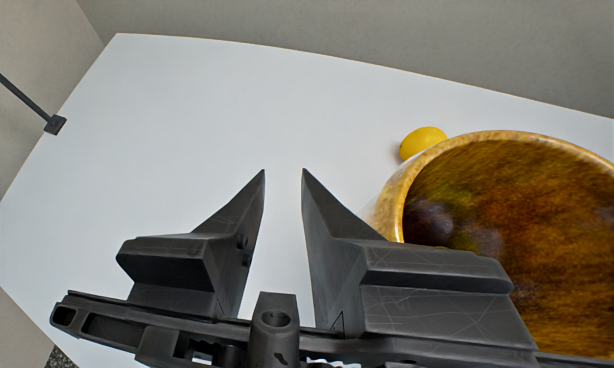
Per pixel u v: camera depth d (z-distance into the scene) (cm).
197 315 6.4
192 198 44.4
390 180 15.8
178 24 65.7
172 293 7.0
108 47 65.5
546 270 15.6
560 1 29.4
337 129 40.3
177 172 46.7
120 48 63.6
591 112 38.4
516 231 17.6
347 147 39.1
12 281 51.9
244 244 8.0
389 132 37.7
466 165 16.7
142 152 50.5
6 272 53.2
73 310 8.7
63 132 60.2
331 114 41.3
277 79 46.4
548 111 31.5
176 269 6.1
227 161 44.4
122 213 47.8
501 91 43.5
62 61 76.5
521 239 17.4
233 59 50.9
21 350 109.4
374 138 38.2
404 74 39.5
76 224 50.5
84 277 46.5
